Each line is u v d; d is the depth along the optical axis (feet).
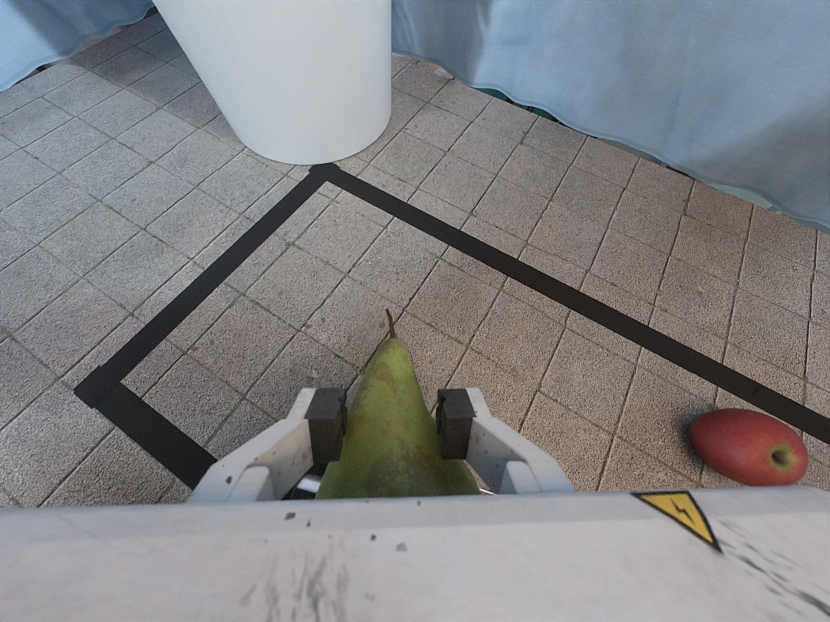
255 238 1.226
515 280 1.194
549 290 1.181
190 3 0.858
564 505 0.175
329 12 0.921
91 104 1.508
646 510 0.173
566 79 1.452
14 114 1.459
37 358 1.007
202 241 1.212
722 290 1.212
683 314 1.162
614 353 1.089
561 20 1.289
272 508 0.166
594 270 1.227
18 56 1.535
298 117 1.168
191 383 0.993
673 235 1.314
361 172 1.393
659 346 1.105
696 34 1.126
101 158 1.368
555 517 0.166
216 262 1.175
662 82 1.280
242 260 1.183
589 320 1.137
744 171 1.368
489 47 1.500
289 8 0.870
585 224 1.320
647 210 1.366
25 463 0.886
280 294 1.132
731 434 0.828
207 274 1.153
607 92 1.374
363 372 1.028
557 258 1.243
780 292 1.218
